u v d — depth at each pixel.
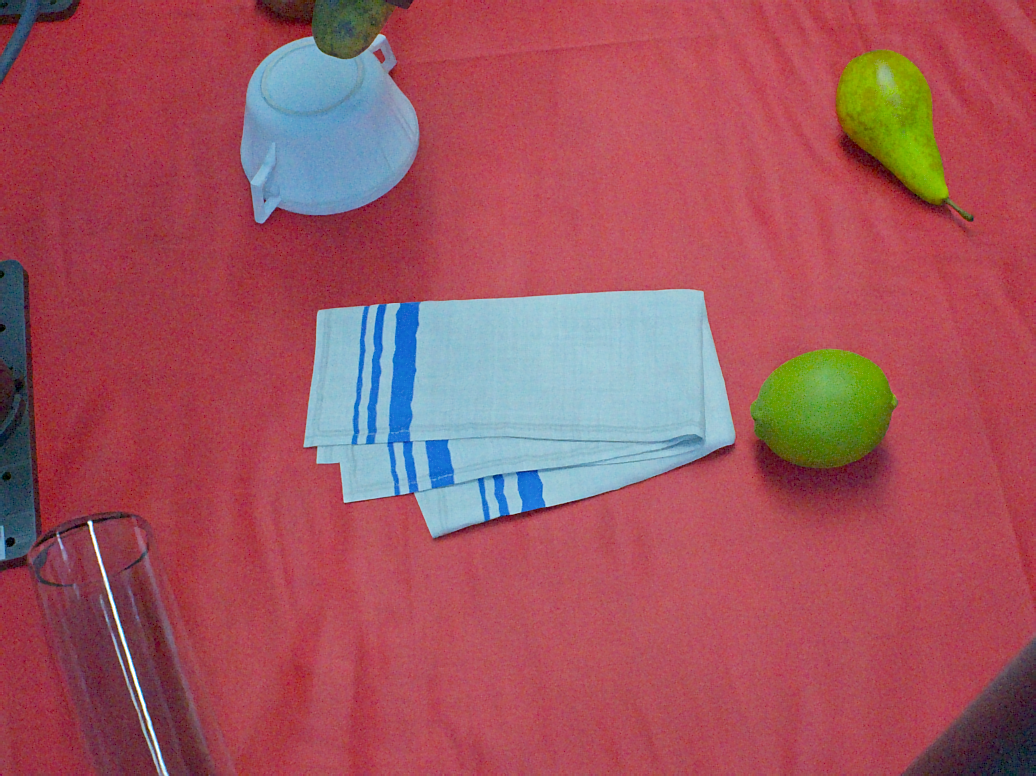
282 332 0.697
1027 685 0.144
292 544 0.632
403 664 0.598
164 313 0.709
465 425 0.650
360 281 0.711
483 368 0.668
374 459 0.651
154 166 0.765
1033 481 0.625
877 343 0.672
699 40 0.792
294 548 0.631
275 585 0.622
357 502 0.642
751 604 0.603
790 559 0.613
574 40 0.798
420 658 0.599
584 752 0.572
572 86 0.777
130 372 0.690
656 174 0.738
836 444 0.595
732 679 0.585
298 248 0.726
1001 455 0.634
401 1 0.619
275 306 0.706
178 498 0.649
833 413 0.589
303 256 0.723
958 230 0.707
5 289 0.712
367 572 0.623
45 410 0.681
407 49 0.802
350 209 0.736
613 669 0.591
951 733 0.179
